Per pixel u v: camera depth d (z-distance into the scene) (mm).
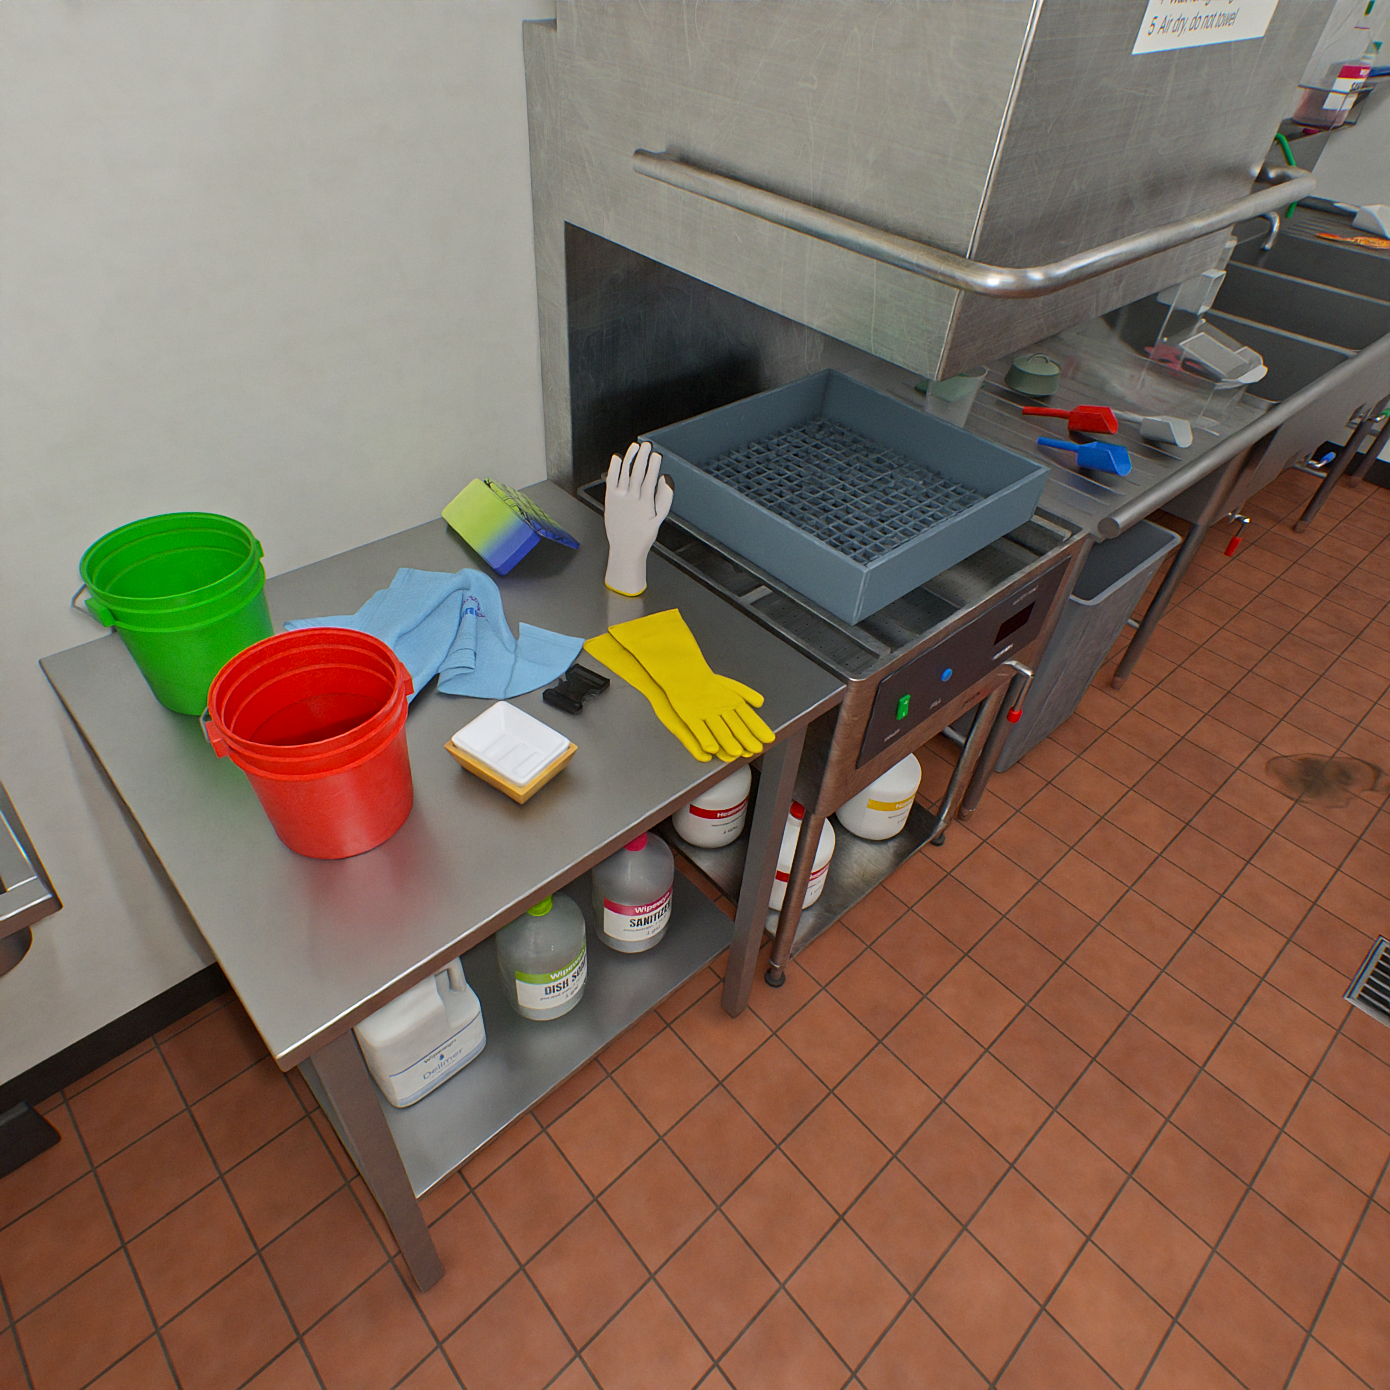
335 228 1171
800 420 1782
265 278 1146
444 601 1255
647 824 1042
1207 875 2170
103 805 1392
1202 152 1070
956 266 839
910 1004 1868
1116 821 2278
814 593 1348
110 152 980
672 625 1269
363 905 921
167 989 1691
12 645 1179
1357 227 3252
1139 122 936
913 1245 1541
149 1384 1351
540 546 1424
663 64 1038
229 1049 1715
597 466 1596
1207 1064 1816
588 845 994
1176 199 1091
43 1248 1468
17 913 952
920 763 2386
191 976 1712
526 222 1348
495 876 957
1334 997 1949
